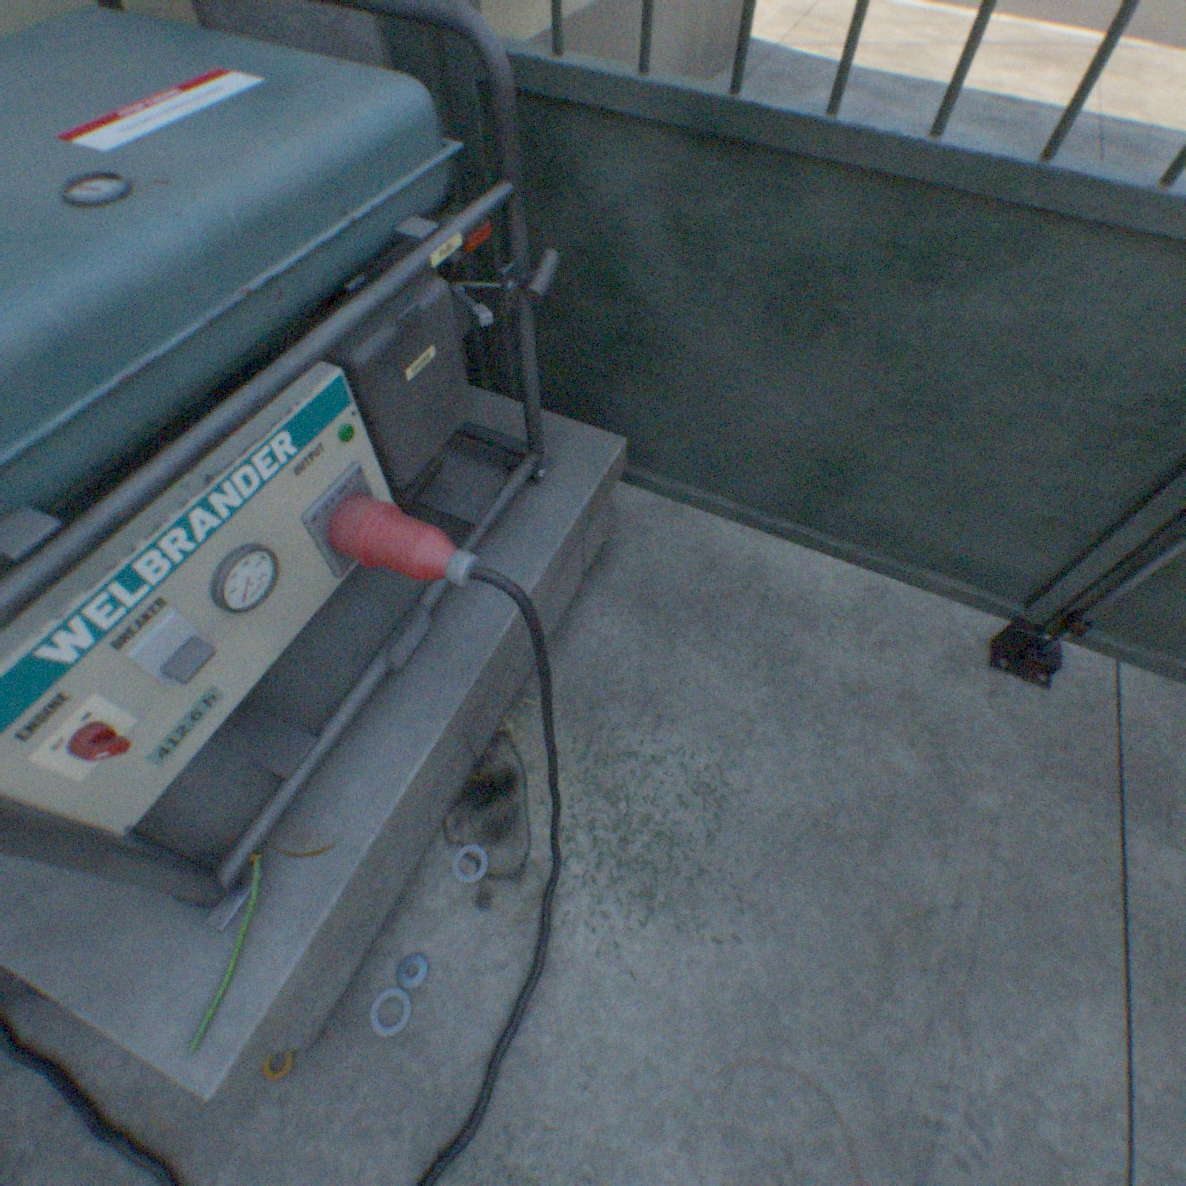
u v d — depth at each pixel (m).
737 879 0.941
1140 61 3.261
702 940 0.893
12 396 0.347
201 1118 0.764
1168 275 0.683
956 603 1.243
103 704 0.434
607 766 1.029
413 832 0.857
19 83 0.501
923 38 3.304
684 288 0.933
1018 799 1.027
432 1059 0.805
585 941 0.887
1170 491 0.844
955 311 0.801
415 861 0.907
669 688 1.113
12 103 0.478
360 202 0.521
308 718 0.764
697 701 1.101
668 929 0.899
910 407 0.929
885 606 1.231
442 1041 0.816
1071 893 0.950
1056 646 1.156
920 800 1.019
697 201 0.829
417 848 0.895
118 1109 0.765
